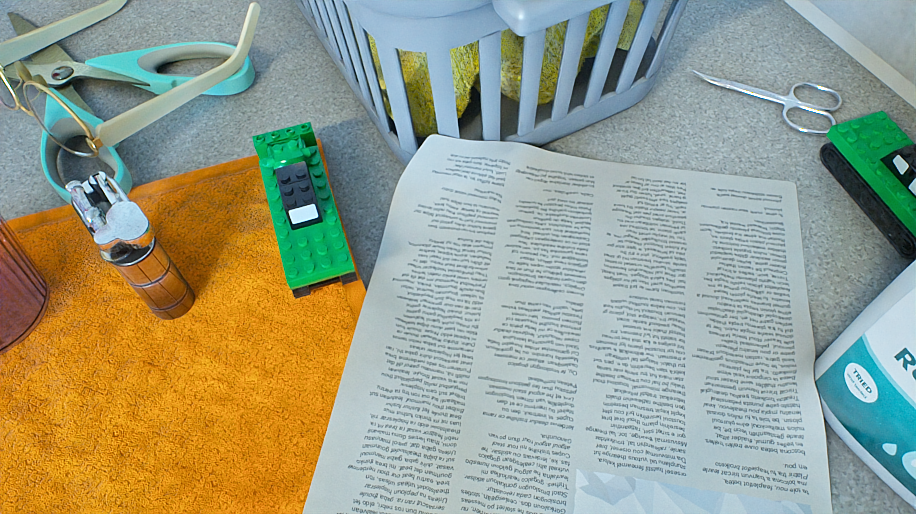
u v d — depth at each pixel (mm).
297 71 442
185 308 339
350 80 411
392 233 368
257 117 421
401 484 294
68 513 292
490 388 321
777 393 314
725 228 366
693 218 370
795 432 303
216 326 338
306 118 419
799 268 352
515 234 367
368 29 300
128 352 332
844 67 430
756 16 458
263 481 297
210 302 345
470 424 310
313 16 436
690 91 422
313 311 341
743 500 291
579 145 401
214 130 416
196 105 427
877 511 288
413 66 392
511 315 341
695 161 392
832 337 331
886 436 274
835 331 333
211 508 291
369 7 271
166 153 407
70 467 302
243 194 383
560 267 356
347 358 325
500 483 296
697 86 425
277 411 313
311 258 330
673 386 319
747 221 368
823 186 380
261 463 301
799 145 397
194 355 330
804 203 374
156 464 302
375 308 341
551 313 341
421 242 367
